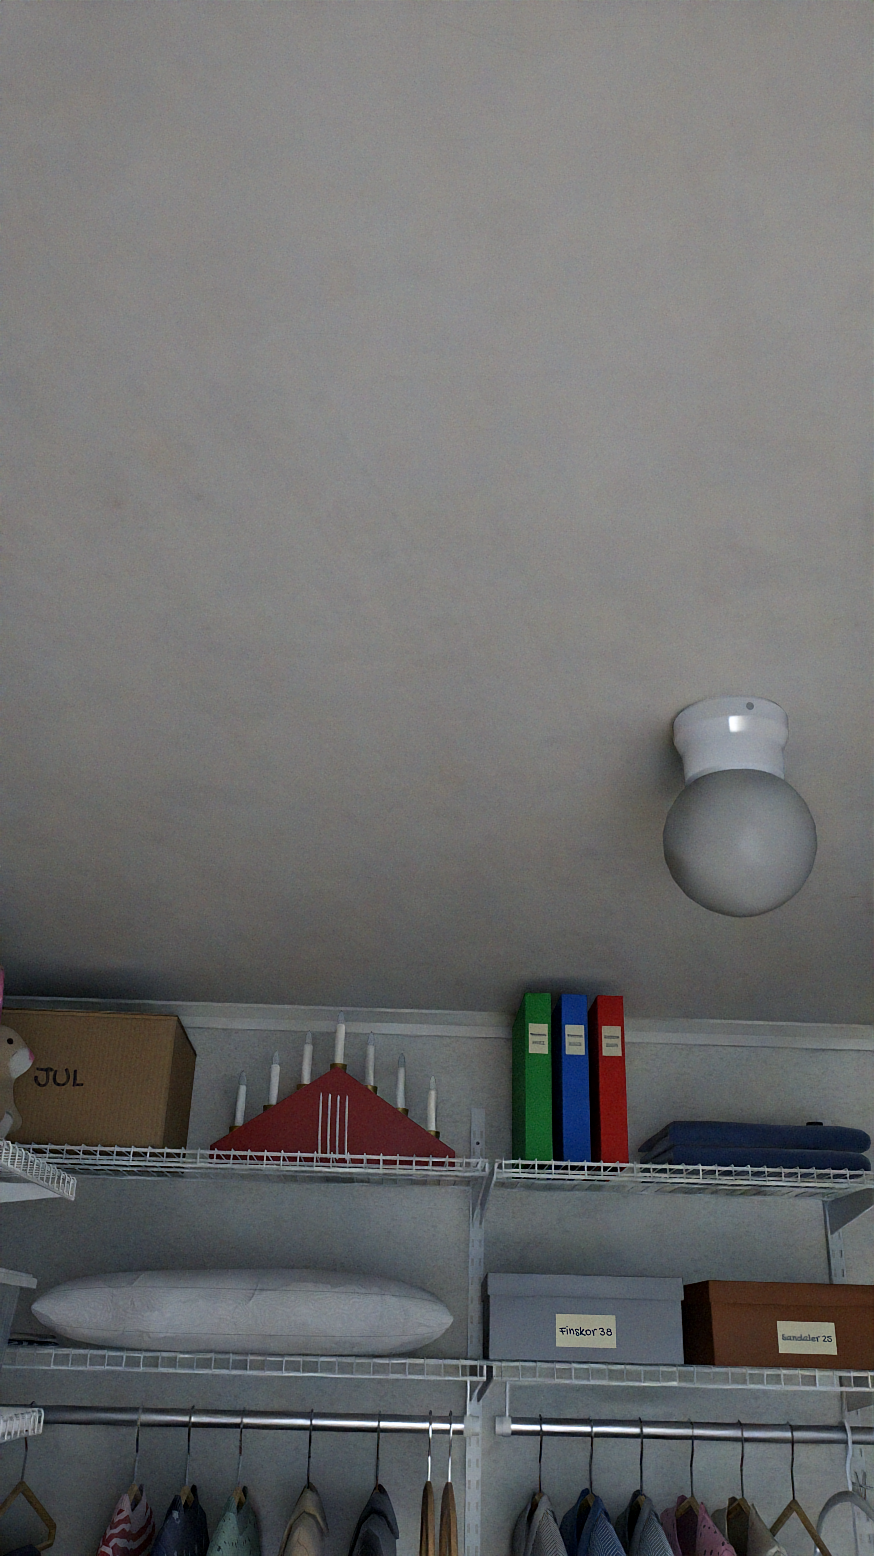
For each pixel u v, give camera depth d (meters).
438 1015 2.454
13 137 0.701
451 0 0.623
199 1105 2.401
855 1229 2.349
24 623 1.174
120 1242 2.295
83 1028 2.096
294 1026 2.457
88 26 0.640
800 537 1.020
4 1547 2.093
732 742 1.248
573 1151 2.055
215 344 0.841
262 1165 1.979
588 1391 2.220
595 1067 2.152
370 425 0.910
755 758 1.241
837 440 0.912
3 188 0.732
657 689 1.258
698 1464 2.179
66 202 0.740
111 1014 2.109
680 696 1.270
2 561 1.081
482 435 0.917
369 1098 2.196
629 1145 2.398
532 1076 2.103
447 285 0.789
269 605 1.134
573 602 1.117
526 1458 2.174
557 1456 2.176
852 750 1.371
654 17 0.628
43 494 0.994
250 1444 2.168
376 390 0.877
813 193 0.720
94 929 2.033
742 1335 1.946
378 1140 2.166
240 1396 2.198
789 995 2.288
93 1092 2.055
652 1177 1.990
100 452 0.946
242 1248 2.298
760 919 1.900
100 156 0.710
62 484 0.982
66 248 0.771
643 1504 1.807
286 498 0.991
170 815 1.588
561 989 2.291
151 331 0.832
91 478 0.975
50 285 0.798
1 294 0.806
